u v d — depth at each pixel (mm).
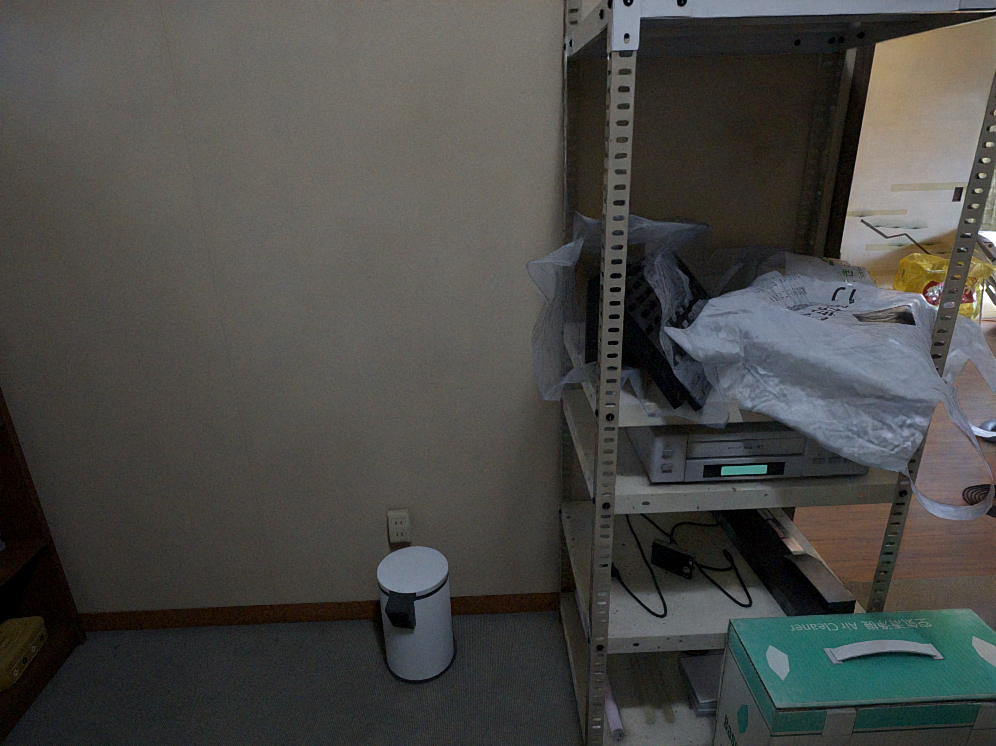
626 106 1258
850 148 1289
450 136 1268
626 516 1496
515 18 1194
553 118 1261
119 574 1632
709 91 1252
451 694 1469
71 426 1474
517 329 1422
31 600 1590
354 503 1576
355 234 1333
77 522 1570
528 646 1600
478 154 1282
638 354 946
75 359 1414
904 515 1066
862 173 3667
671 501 1043
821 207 1343
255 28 1187
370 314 1398
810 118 1277
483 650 1592
